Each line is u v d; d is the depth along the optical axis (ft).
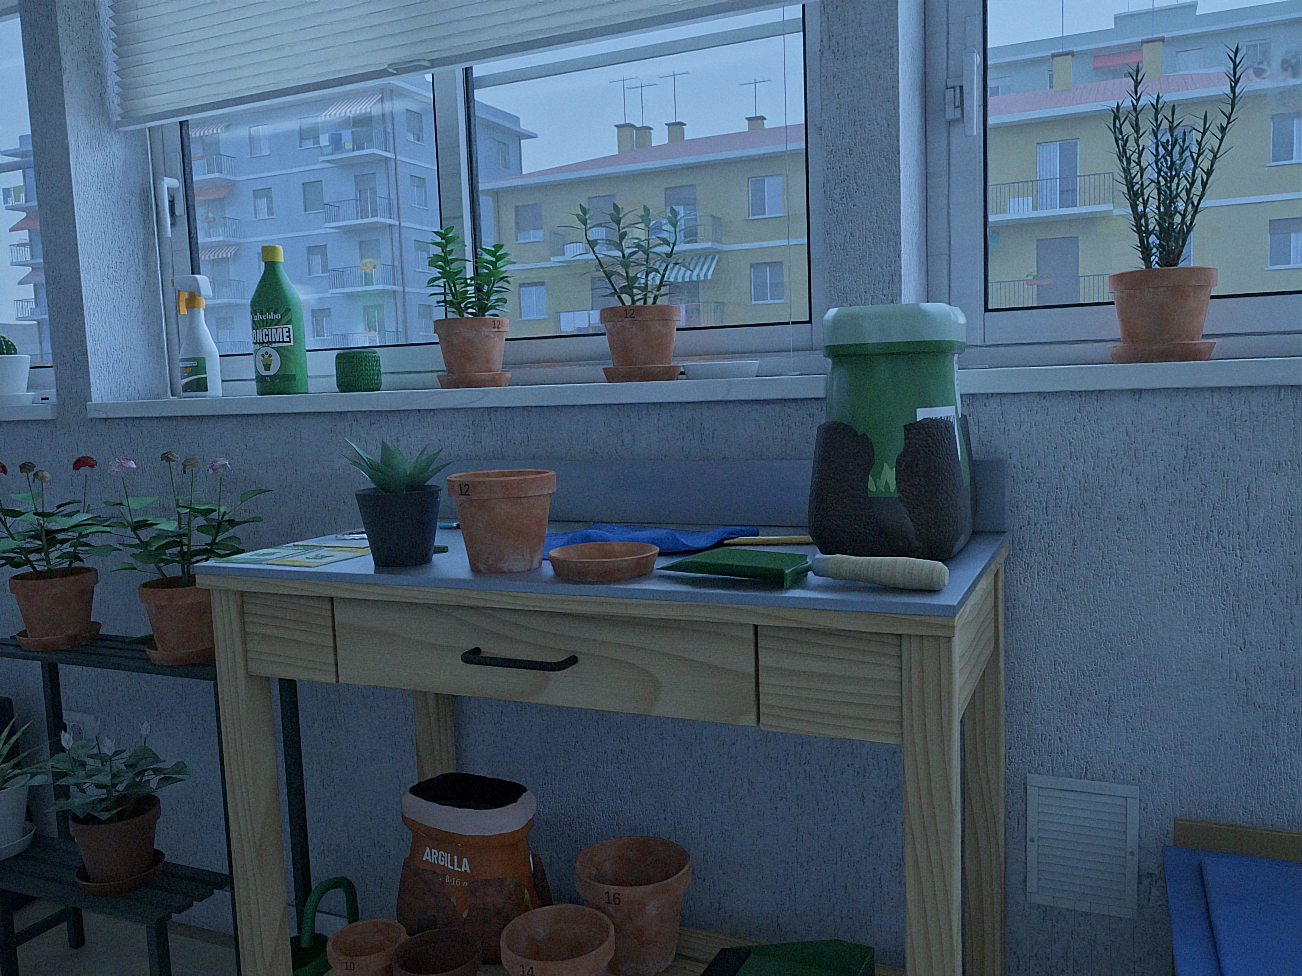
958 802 3.191
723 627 3.363
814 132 5.166
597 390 4.990
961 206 4.841
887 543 3.540
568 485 5.048
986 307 4.850
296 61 6.004
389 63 5.721
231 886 5.139
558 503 5.082
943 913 3.144
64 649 5.654
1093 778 4.304
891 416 3.540
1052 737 4.353
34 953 6.326
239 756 4.285
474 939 4.412
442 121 5.935
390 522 3.899
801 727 3.291
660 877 4.915
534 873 4.881
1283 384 3.837
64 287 6.483
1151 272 4.039
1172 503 4.072
